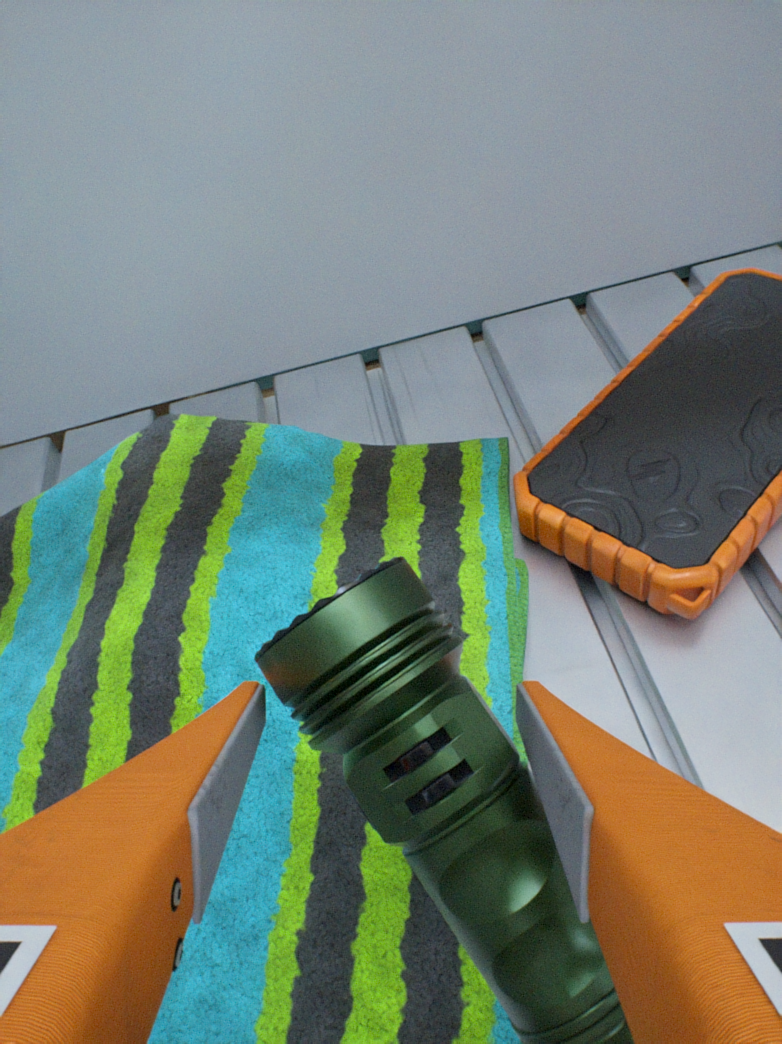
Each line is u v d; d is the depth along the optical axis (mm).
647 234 385
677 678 256
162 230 339
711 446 289
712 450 288
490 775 133
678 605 259
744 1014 64
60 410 396
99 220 331
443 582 282
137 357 382
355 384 387
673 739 247
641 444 296
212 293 365
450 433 352
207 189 330
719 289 349
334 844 236
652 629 270
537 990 127
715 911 76
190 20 284
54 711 263
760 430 290
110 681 262
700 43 324
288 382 398
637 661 266
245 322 379
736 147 361
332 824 239
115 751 256
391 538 300
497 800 132
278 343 391
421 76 313
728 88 340
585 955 127
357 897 225
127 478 316
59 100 295
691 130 351
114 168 317
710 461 285
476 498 309
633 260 395
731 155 363
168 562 280
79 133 305
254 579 274
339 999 208
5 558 320
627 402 313
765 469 277
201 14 284
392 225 357
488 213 362
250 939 222
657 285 397
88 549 305
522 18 305
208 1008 212
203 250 349
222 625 264
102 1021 70
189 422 336
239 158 323
